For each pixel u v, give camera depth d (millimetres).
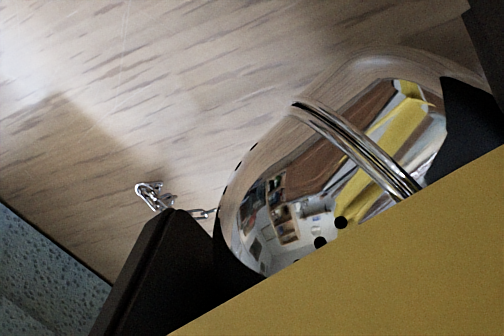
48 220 194
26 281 188
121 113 163
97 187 181
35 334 180
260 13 139
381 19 135
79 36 151
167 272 116
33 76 161
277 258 101
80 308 198
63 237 197
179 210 129
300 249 99
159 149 168
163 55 150
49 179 183
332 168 101
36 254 193
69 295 197
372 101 103
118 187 179
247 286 106
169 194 161
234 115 157
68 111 166
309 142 106
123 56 152
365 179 99
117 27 148
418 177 97
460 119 98
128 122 165
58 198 187
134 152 170
